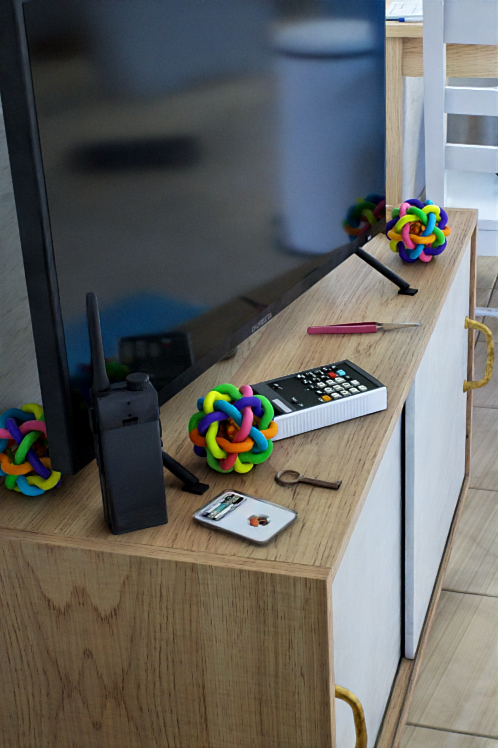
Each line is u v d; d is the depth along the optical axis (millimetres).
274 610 1106
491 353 1962
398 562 1618
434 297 1625
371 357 1471
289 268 1479
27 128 1019
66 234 1083
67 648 1196
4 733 1270
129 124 1139
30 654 1213
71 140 1067
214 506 1178
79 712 1227
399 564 1628
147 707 1199
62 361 1110
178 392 1300
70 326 1111
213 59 1249
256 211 1382
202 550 1125
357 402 1328
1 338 1287
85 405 1152
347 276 1707
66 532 1163
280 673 1134
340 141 1545
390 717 1594
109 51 1094
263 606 1107
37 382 1375
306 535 1138
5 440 1209
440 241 1713
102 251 1135
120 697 1203
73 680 1211
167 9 1163
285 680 1136
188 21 1198
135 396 1105
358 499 1189
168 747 1213
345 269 1731
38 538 1156
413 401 1527
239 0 1275
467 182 2583
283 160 1419
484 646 1960
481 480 2408
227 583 1108
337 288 1669
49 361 1112
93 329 1080
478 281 3318
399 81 2705
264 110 1360
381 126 1650
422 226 1728
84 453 1165
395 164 2787
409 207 1729
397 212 1732
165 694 1185
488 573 2134
